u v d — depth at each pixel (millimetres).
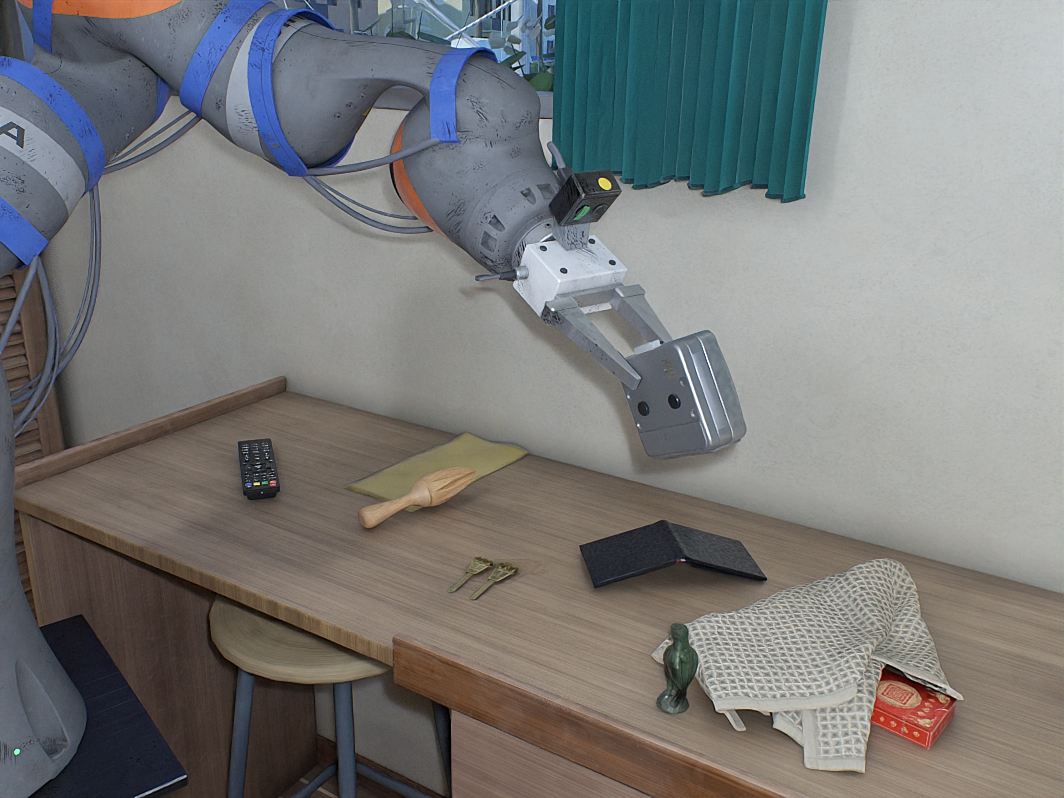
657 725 808
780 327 1116
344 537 1109
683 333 1184
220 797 1622
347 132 893
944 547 1087
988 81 938
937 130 973
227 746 1612
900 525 1107
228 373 1664
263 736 1685
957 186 978
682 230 1147
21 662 834
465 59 807
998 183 958
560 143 1142
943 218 993
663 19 1044
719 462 1207
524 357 1321
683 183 1130
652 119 1073
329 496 1212
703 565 1024
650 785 765
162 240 1658
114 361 1830
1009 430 1016
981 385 1018
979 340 1007
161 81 956
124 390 1839
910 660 858
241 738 1277
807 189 1057
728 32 1021
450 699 861
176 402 1764
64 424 1982
